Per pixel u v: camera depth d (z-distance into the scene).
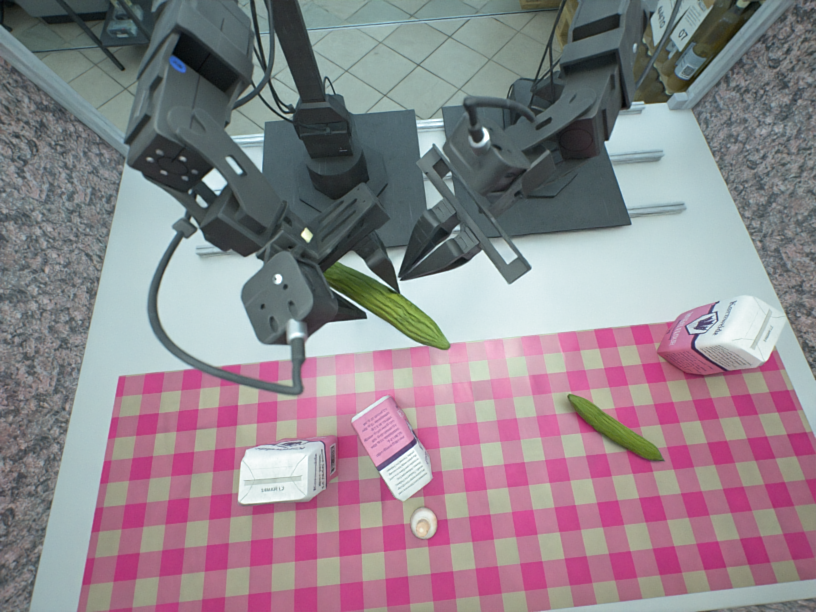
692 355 0.532
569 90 0.241
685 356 0.546
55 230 0.584
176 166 0.186
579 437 0.560
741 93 0.664
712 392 0.580
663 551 0.509
